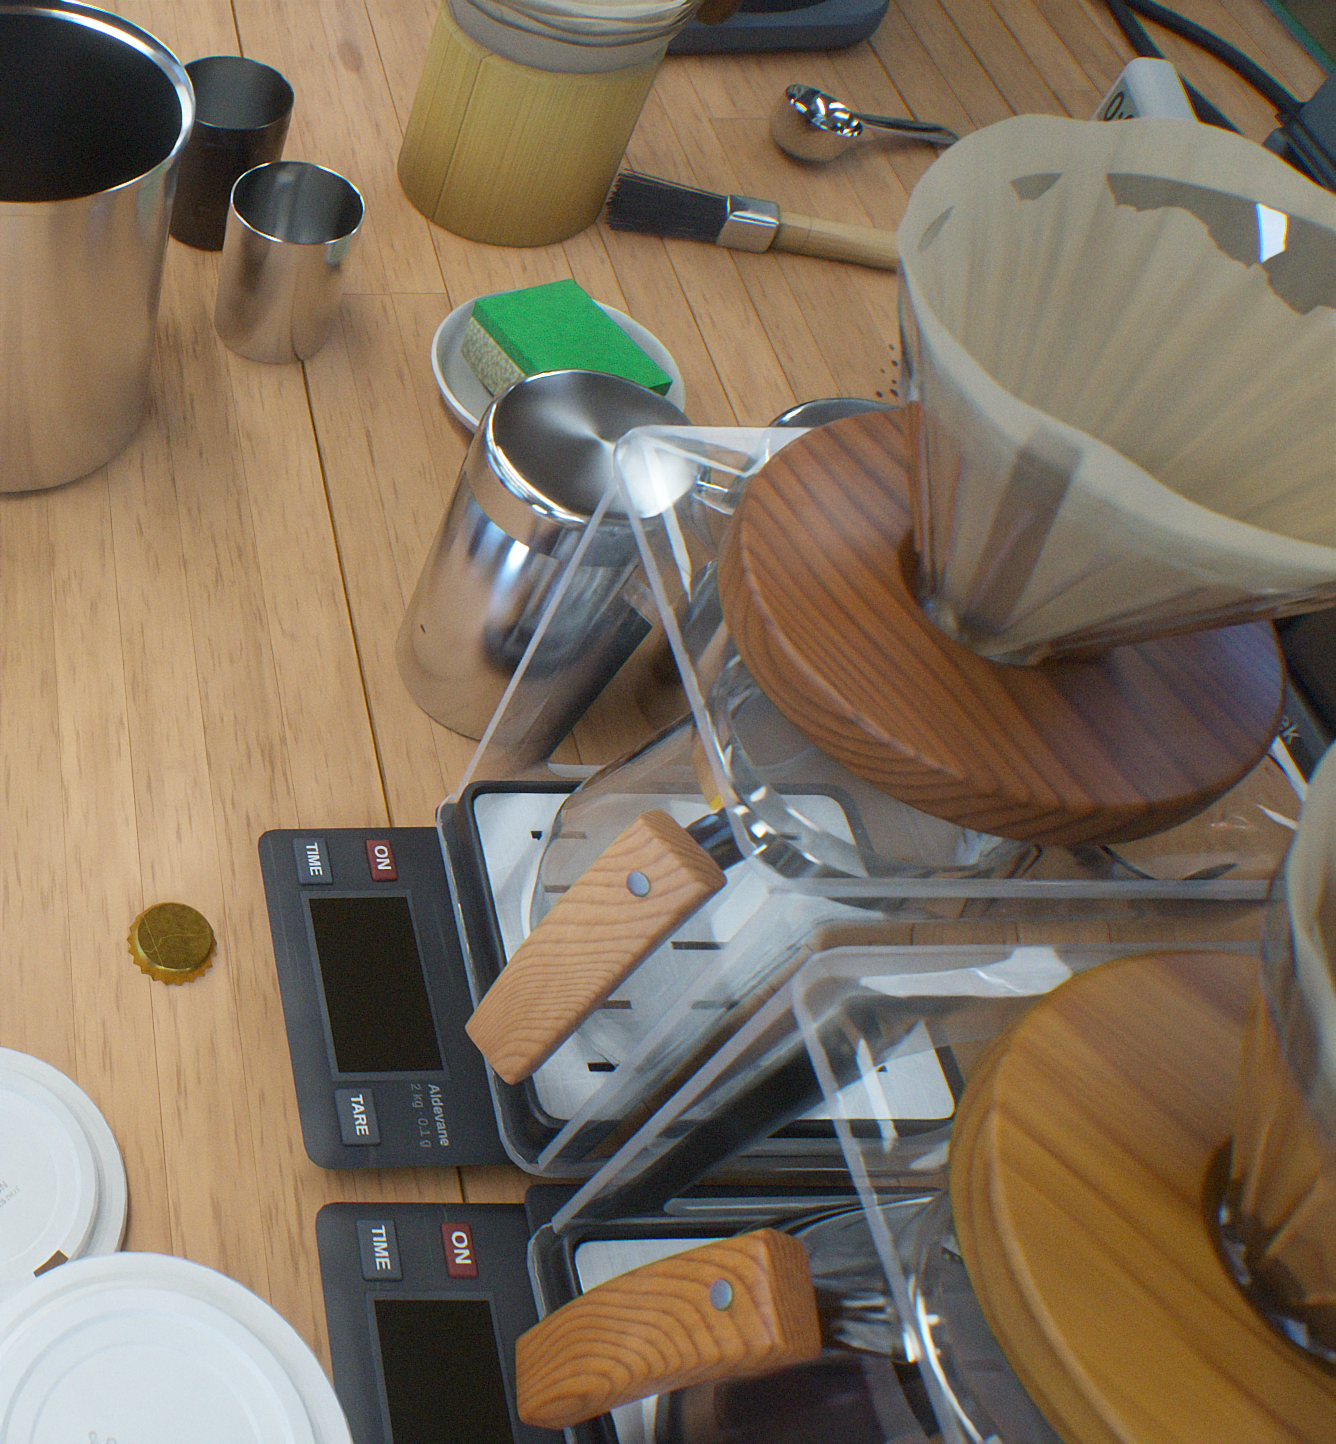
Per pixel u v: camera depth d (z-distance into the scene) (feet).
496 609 1.754
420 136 2.473
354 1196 1.594
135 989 1.721
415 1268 1.497
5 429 2.025
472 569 1.751
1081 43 2.898
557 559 1.658
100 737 1.916
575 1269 1.394
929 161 2.667
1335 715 1.905
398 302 2.409
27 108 2.095
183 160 2.356
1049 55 2.871
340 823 1.855
